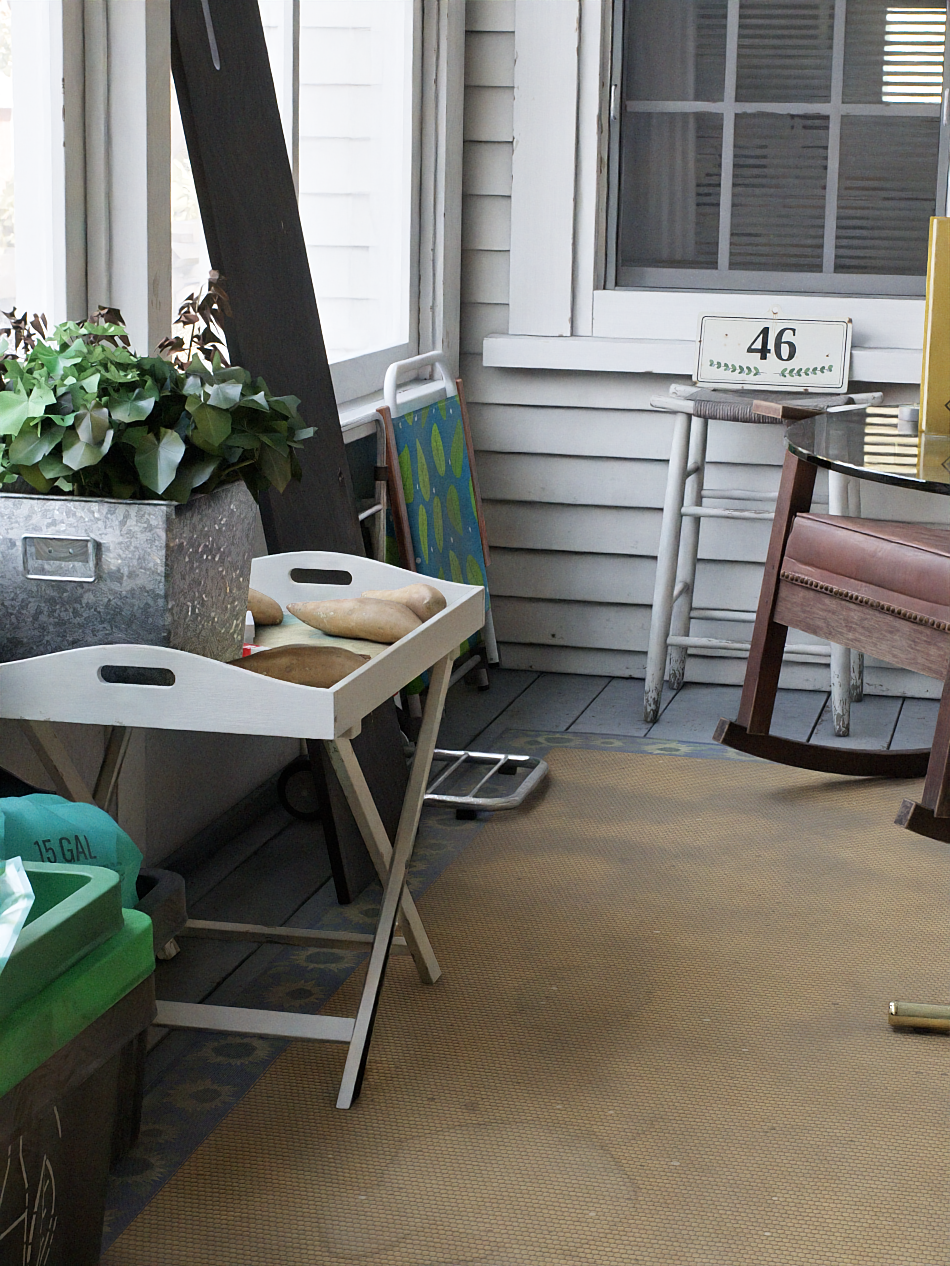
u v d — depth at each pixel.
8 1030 1.978
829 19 4.679
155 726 2.592
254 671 2.700
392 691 2.751
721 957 3.260
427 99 4.691
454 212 4.817
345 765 2.699
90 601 2.613
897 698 4.849
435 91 4.689
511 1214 2.467
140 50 3.097
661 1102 2.763
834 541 3.874
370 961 2.832
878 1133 2.686
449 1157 2.602
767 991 3.131
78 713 2.611
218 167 3.344
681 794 4.078
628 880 3.594
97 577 2.595
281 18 3.910
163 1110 2.710
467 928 3.360
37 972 2.066
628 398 4.872
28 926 2.099
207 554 2.672
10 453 2.527
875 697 4.856
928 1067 2.883
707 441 4.854
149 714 2.591
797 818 3.946
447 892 3.519
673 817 3.936
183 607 2.627
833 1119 2.723
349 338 4.398
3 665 2.623
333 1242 2.396
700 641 4.564
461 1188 2.526
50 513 2.598
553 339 4.839
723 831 3.861
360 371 4.417
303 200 4.083
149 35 3.103
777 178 4.759
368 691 2.657
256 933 3.124
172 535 2.570
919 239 4.717
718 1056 2.905
